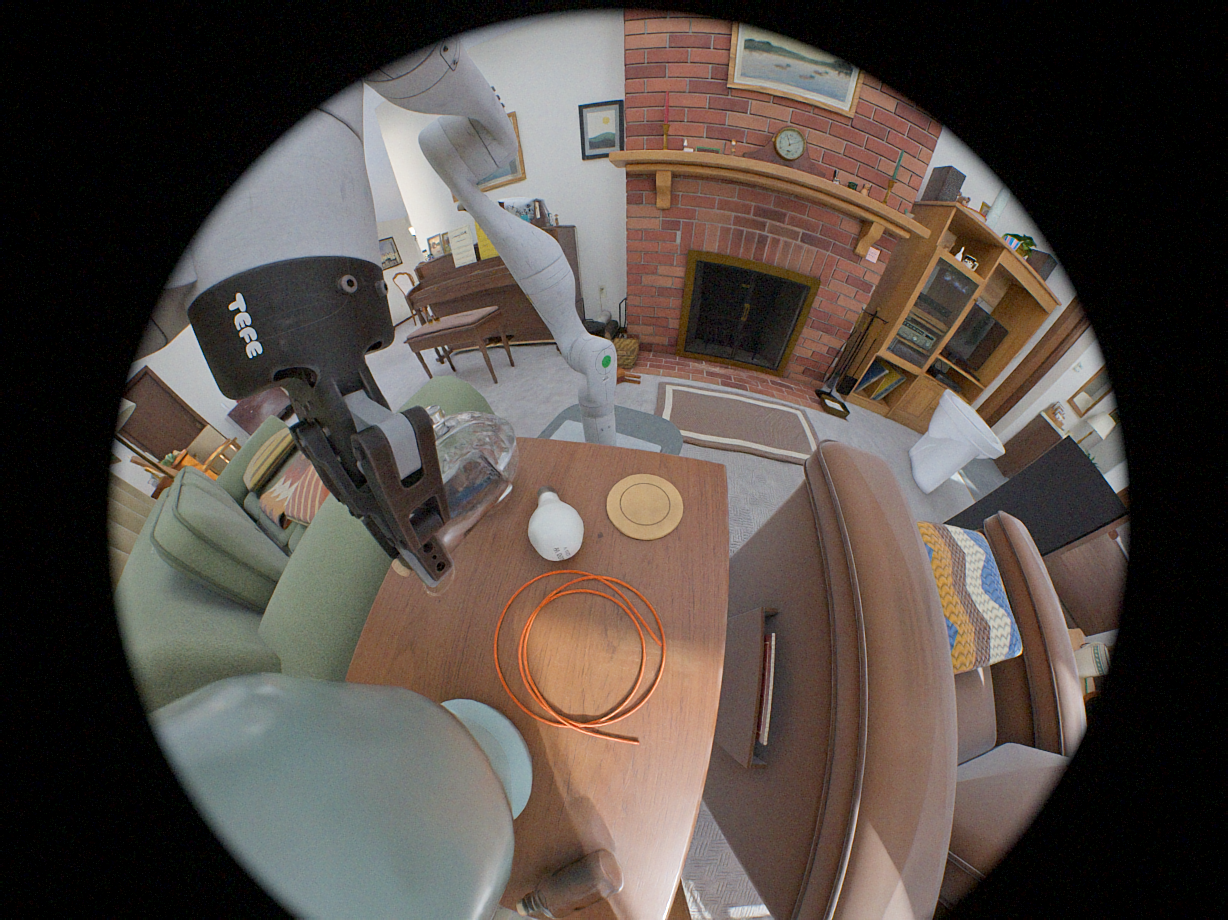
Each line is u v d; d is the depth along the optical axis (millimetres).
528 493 312
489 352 1915
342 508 277
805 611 330
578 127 567
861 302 906
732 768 362
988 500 537
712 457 1119
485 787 80
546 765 162
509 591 247
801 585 358
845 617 219
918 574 184
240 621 141
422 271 1263
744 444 1154
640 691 198
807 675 279
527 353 1810
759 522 937
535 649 218
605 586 250
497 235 201
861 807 98
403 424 57
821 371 1424
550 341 1818
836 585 248
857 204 435
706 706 187
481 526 288
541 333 1758
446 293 1281
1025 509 328
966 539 264
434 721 93
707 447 1146
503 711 186
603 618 233
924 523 297
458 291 1276
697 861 360
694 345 1745
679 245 1014
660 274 1194
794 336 1272
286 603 189
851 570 225
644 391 1411
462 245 1115
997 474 1176
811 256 821
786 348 1372
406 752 61
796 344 1335
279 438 599
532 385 1501
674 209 829
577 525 237
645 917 77
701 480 317
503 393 1474
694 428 1216
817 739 209
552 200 1024
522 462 341
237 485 524
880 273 703
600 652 217
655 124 432
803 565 365
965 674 202
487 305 1543
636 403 1344
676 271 1156
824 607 288
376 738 55
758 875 149
